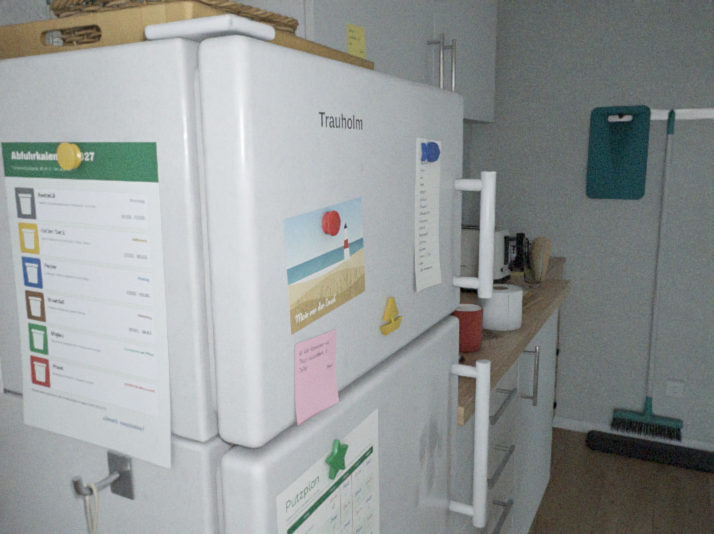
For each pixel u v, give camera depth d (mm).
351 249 640
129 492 601
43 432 655
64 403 624
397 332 767
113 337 577
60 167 573
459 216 953
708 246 2608
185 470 563
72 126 556
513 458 1659
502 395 1489
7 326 653
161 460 568
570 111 2771
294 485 574
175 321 537
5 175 612
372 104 659
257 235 495
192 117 503
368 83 647
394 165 722
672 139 2555
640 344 2798
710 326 2654
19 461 685
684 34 2521
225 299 507
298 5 1084
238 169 480
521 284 2051
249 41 470
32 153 588
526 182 2913
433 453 924
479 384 952
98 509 633
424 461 890
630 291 2780
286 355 545
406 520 845
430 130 816
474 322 1337
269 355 522
